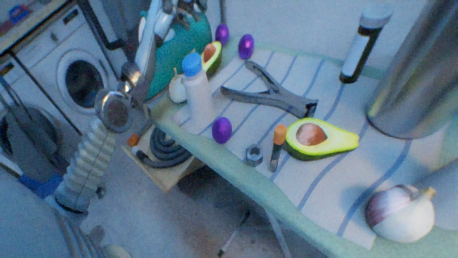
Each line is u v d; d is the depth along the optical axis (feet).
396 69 0.664
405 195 0.651
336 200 0.874
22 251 0.334
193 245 4.057
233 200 4.247
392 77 0.683
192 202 4.524
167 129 1.447
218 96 1.419
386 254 0.740
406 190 0.662
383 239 0.763
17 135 3.555
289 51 1.415
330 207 0.867
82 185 1.200
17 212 0.398
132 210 4.930
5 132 4.689
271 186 0.995
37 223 0.443
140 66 1.158
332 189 0.900
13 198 0.419
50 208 0.587
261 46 1.538
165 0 1.094
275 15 1.725
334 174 0.928
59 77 4.959
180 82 1.409
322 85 1.186
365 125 0.992
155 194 4.943
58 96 5.219
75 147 6.130
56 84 5.074
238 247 3.777
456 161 0.645
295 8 1.582
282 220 0.957
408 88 0.775
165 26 1.125
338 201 0.869
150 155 3.489
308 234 0.866
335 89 1.145
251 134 1.177
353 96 1.088
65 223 0.609
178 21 1.369
